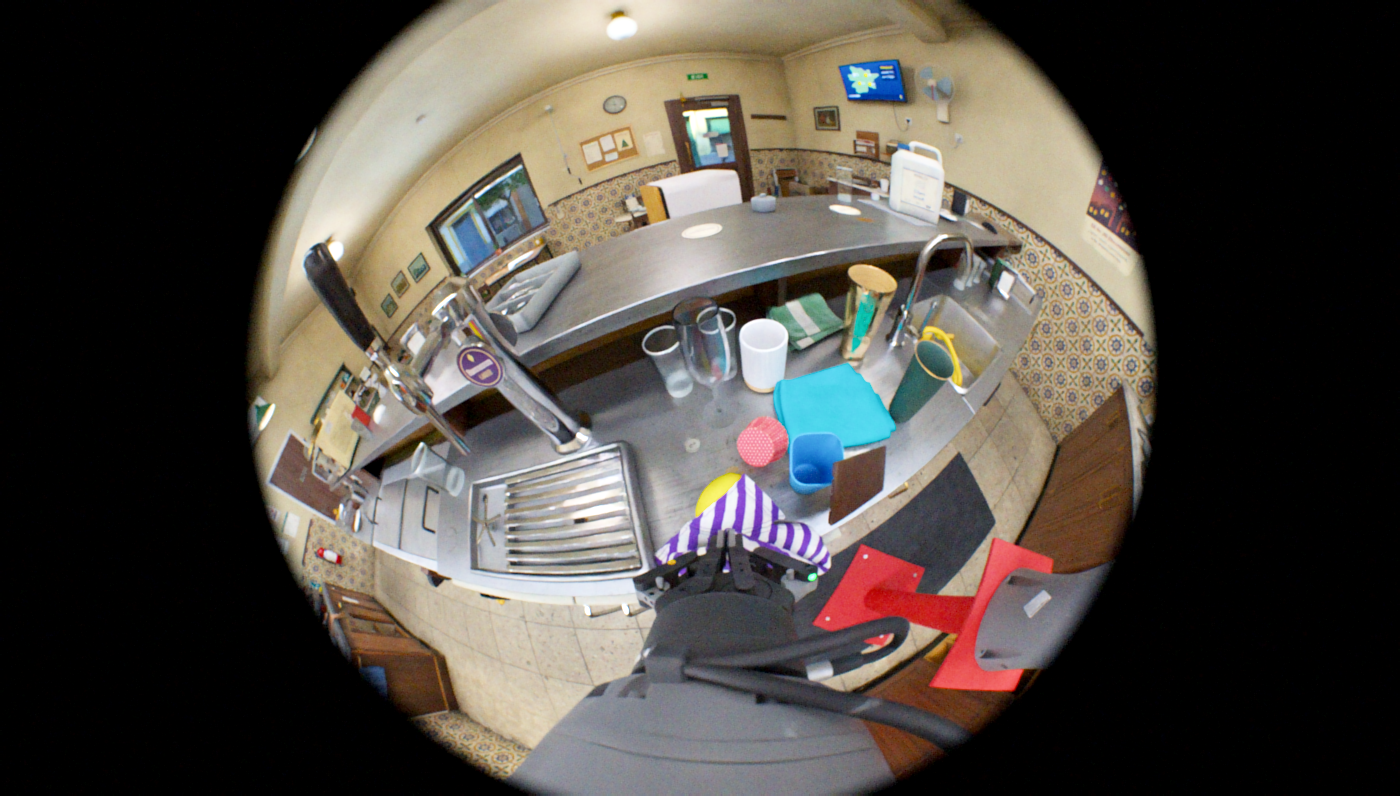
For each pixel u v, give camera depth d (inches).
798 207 23.48
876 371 16.44
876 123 49.25
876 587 25.67
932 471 36.22
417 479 17.81
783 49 43.61
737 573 4.94
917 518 31.45
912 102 26.86
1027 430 27.15
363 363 56.78
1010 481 23.64
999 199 22.28
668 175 108.17
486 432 19.65
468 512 12.49
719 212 25.02
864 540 33.01
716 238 19.32
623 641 26.80
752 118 88.70
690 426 16.73
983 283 20.91
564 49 22.77
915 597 14.16
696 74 63.47
